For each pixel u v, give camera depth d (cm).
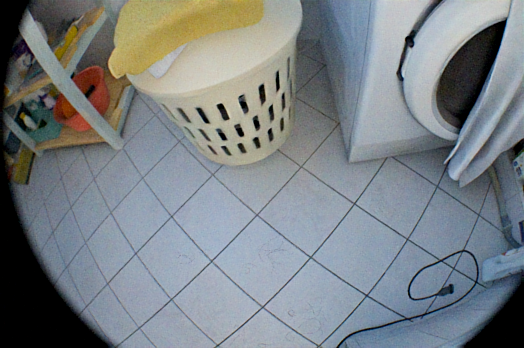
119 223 75.2
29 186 85.2
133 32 40.2
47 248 65.8
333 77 89.8
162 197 80.5
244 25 47.8
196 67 47.2
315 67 106.9
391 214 70.8
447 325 35.4
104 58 109.3
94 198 81.1
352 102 64.9
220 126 62.4
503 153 65.5
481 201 66.8
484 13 27.0
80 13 83.4
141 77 49.9
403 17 36.6
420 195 72.6
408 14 36.1
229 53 48.0
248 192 79.7
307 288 61.4
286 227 72.4
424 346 28.8
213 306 59.3
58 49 59.4
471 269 54.7
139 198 80.7
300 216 74.0
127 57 41.4
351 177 79.2
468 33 30.8
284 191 78.9
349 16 54.8
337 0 63.6
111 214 77.3
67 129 93.0
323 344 50.4
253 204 77.4
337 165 82.0
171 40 43.4
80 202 80.1
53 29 83.9
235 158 79.2
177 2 41.1
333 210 73.9
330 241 68.7
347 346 45.2
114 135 88.8
